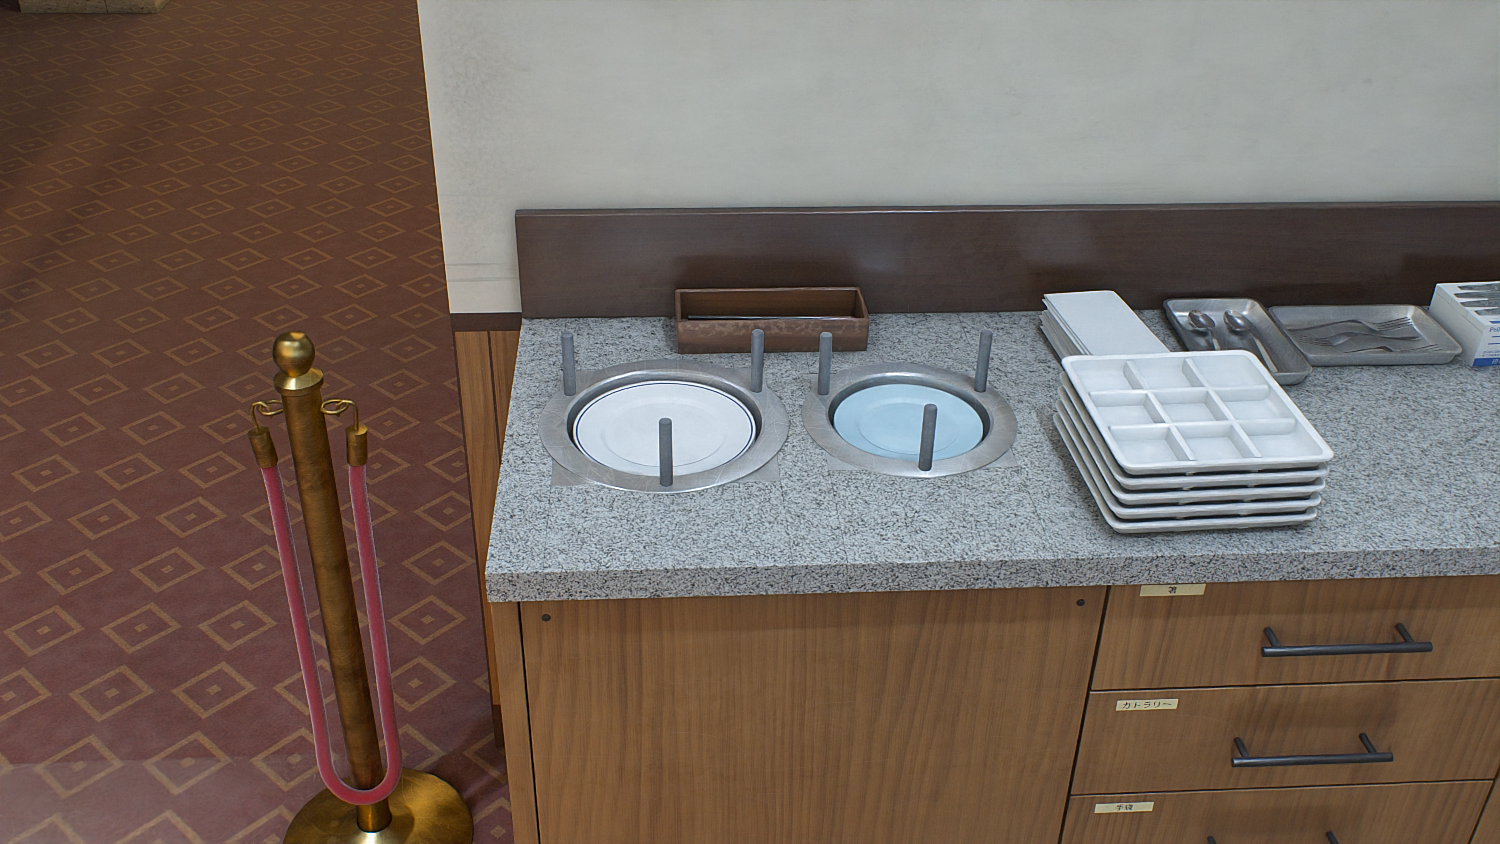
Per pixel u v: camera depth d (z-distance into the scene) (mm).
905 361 1940
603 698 1666
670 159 1932
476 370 2084
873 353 1957
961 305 2057
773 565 1554
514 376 1886
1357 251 2054
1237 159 1989
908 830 1820
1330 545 1605
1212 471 1579
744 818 1788
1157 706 1732
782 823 1797
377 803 2230
